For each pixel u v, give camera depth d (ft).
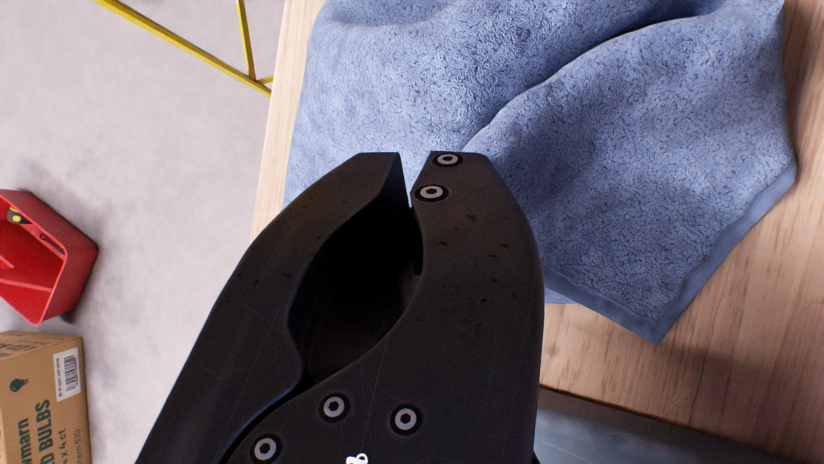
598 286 0.773
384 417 0.286
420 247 0.451
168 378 4.815
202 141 4.528
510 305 0.327
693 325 0.816
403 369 0.305
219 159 4.491
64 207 5.033
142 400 4.923
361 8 0.842
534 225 0.694
